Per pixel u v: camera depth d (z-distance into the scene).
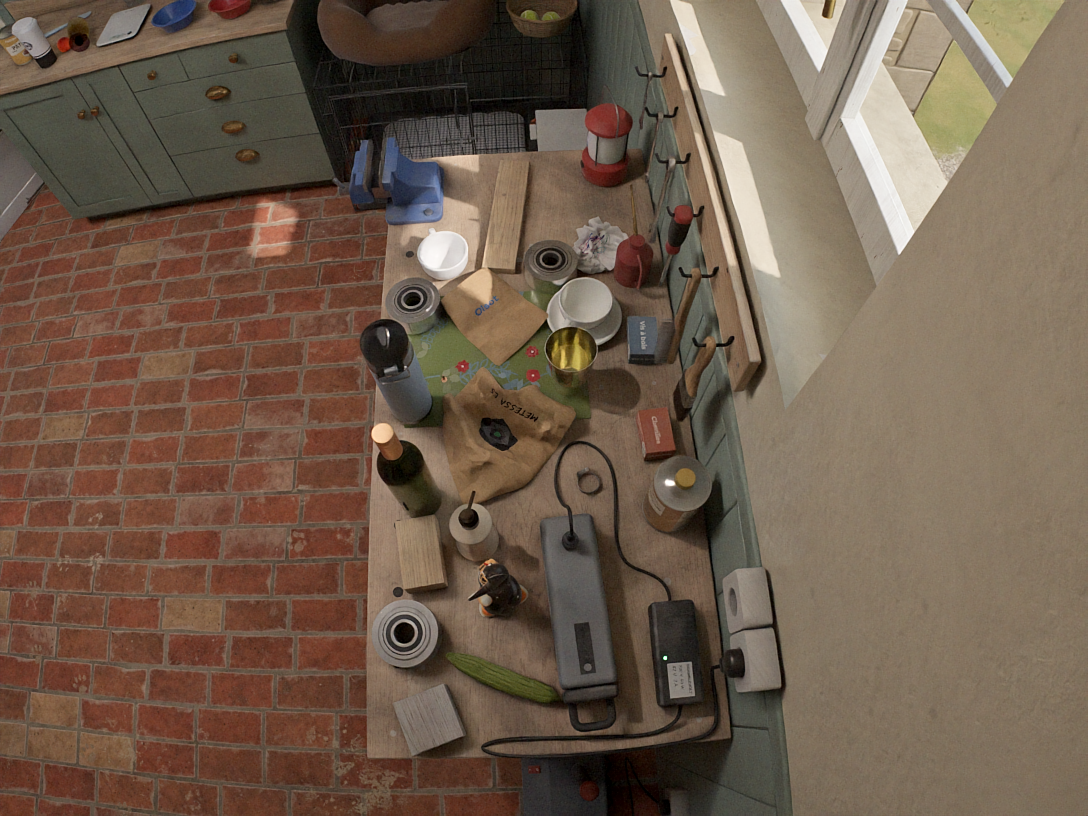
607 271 1.367
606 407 1.239
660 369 1.272
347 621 1.926
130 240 2.558
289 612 1.936
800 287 0.861
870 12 0.701
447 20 1.885
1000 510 0.389
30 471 2.120
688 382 1.000
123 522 2.044
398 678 1.041
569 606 1.017
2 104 1.879
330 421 2.196
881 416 0.551
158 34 1.851
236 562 1.998
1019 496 0.369
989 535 0.401
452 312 1.294
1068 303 0.313
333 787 1.725
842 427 0.629
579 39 2.194
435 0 2.090
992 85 0.521
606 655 0.986
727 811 1.029
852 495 0.612
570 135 1.998
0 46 1.920
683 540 1.135
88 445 2.162
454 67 2.606
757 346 0.838
